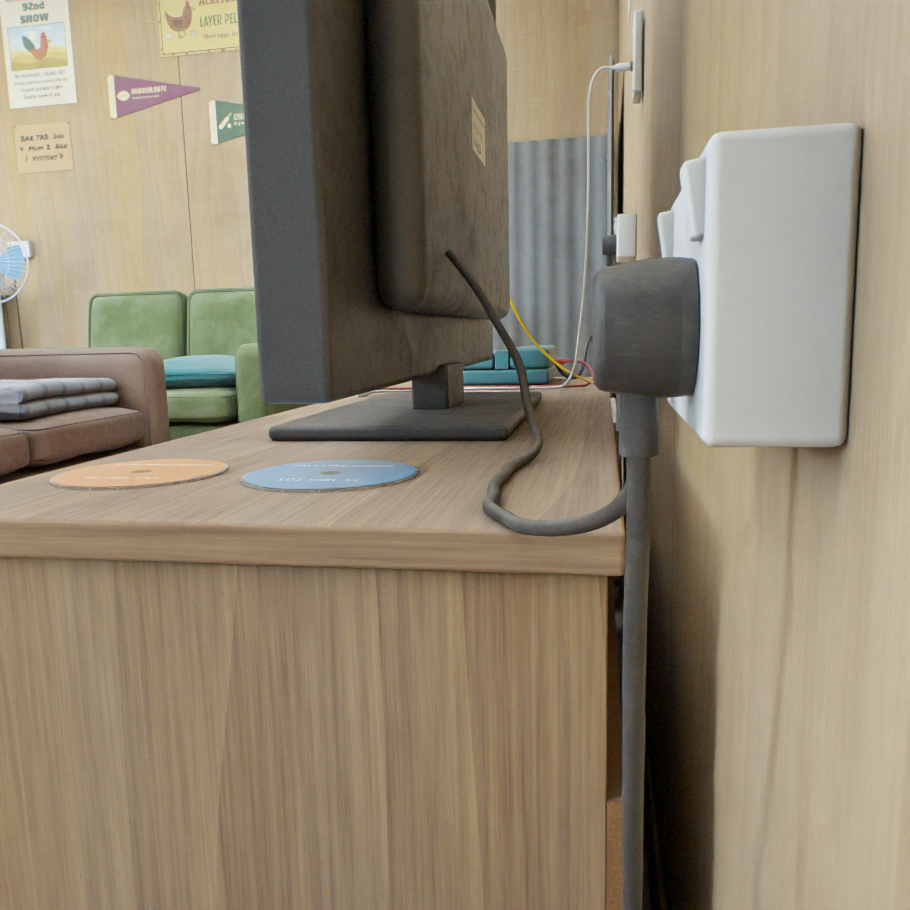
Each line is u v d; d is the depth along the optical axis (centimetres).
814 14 22.7
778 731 27.0
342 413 82.7
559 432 73.6
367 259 58.6
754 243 19.1
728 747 37.7
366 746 41.9
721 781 39.8
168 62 366.4
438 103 63.8
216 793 44.2
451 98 69.2
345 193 53.5
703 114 48.0
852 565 19.1
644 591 23.7
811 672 22.8
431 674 40.6
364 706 41.6
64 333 397.9
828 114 21.3
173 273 381.8
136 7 365.4
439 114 64.2
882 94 17.2
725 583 38.8
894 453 16.4
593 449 62.5
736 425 19.8
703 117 48.0
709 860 44.2
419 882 42.5
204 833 44.7
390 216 58.2
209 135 368.0
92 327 366.4
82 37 372.5
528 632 39.2
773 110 28.2
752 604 31.8
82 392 226.4
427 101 59.8
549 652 39.2
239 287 376.5
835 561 20.5
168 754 44.4
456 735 40.8
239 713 43.1
